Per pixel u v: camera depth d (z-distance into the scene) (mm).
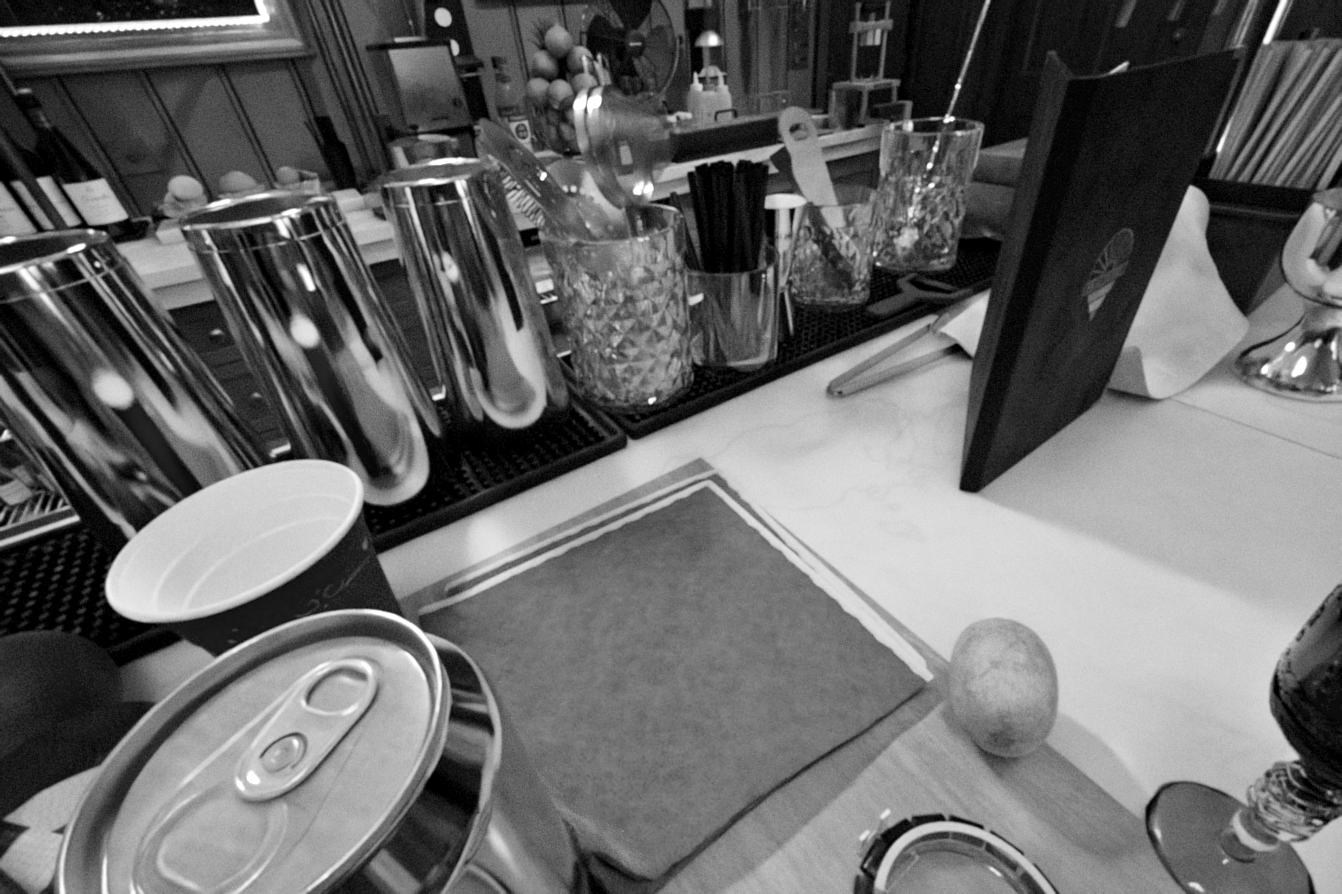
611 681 263
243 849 86
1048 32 2905
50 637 248
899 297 566
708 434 431
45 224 1341
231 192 1417
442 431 378
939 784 226
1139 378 413
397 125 1619
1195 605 286
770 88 2596
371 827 83
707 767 229
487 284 351
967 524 340
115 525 281
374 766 95
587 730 245
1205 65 283
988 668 218
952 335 494
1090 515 340
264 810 90
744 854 211
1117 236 312
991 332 355
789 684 257
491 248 345
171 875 84
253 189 1443
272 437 1499
